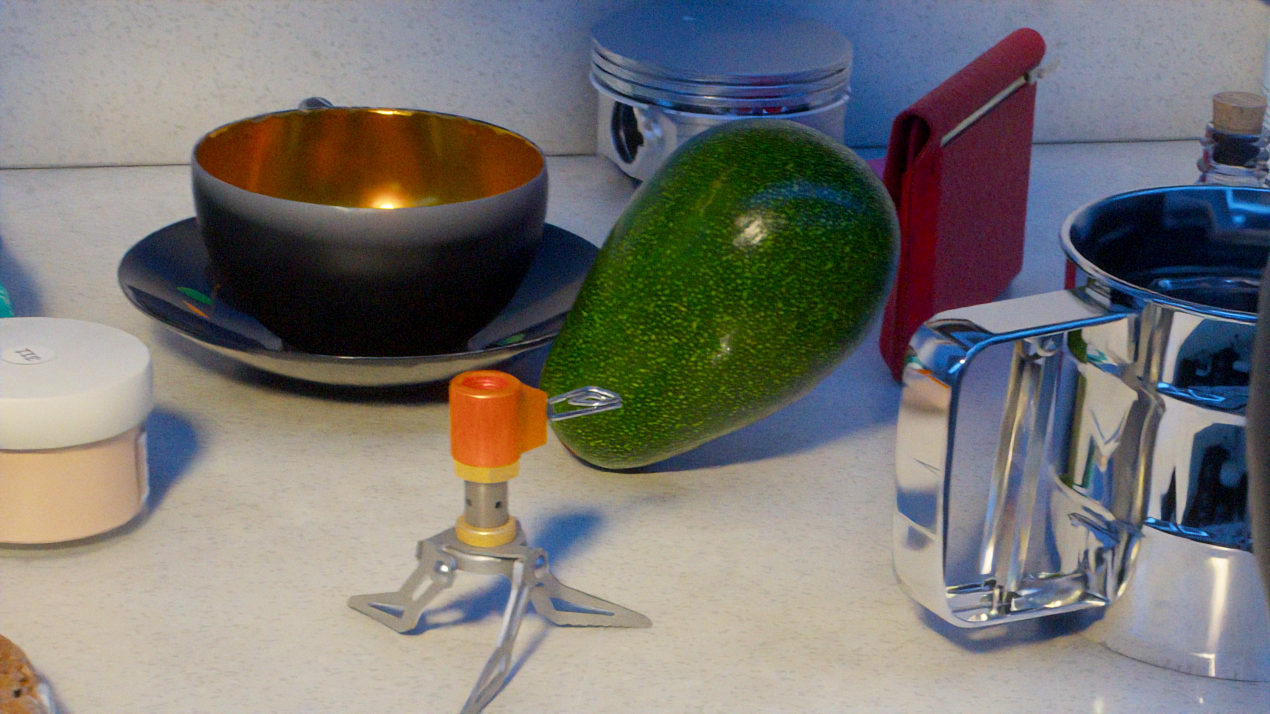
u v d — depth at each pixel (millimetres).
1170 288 798
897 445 708
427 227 822
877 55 1102
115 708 680
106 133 1013
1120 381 723
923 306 893
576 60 1062
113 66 1005
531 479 816
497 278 848
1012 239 966
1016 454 724
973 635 753
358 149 903
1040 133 1139
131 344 759
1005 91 928
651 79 992
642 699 706
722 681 718
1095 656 749
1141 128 1154
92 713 677
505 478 696
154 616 722
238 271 834
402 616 734
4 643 673
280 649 713
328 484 801
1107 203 771
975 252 928
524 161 888
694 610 752
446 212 823
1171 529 730
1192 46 1147
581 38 1059
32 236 952
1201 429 717
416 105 1048
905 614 761
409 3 1032
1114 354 723
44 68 997
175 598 732
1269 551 242
